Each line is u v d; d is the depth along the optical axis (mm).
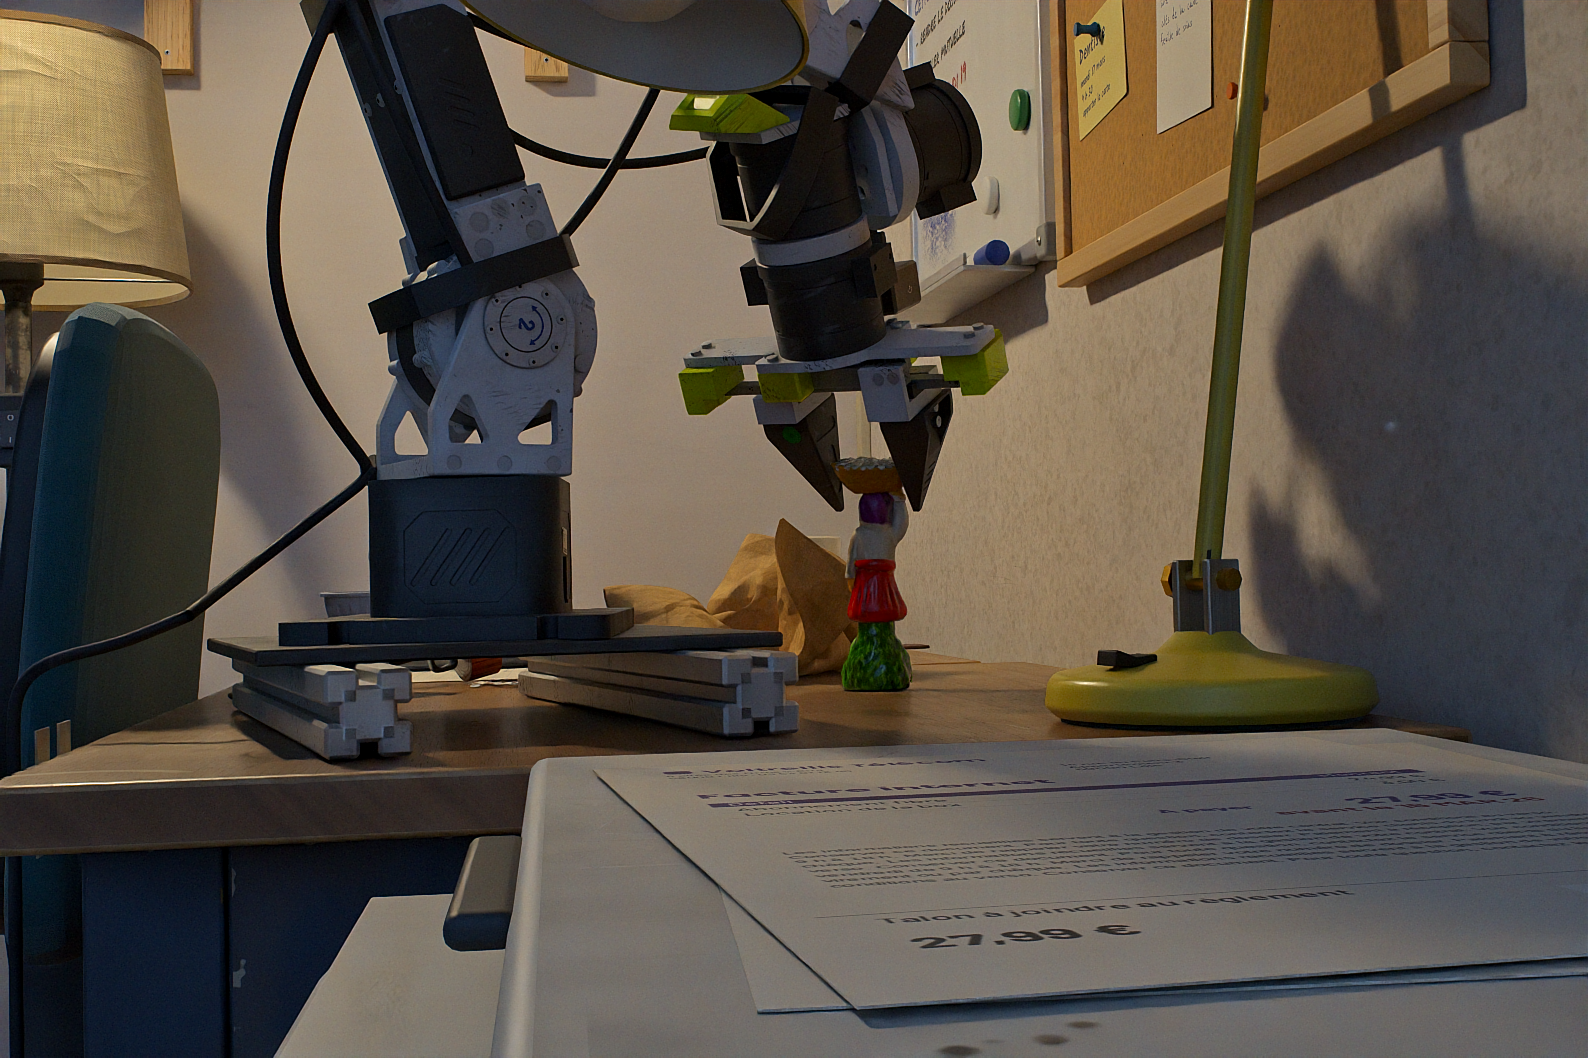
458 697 990
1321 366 833
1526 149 667
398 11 786
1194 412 984
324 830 605
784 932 276
